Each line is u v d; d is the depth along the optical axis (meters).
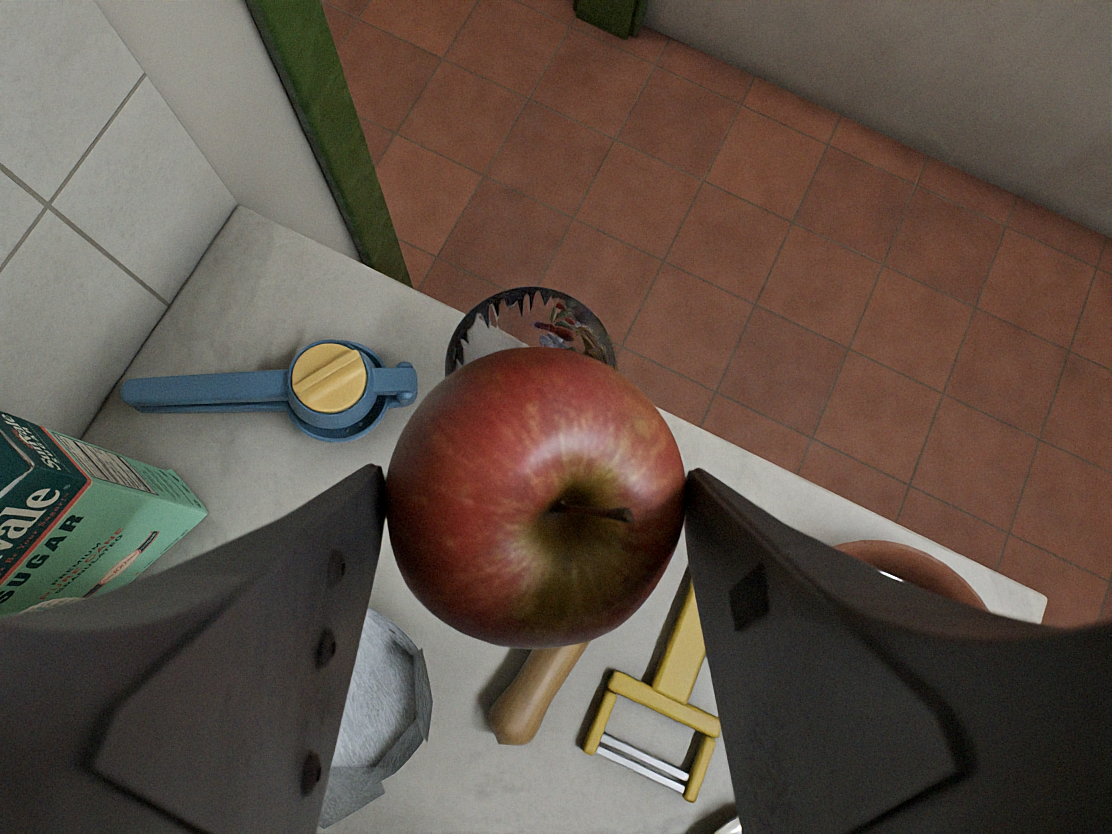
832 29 1.404
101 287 0.427
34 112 0.336
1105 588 1.381
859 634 0.077
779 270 1.491
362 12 1.571
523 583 0.129
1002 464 1.424
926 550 0.484
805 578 0.092
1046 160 1.452
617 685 0.444
